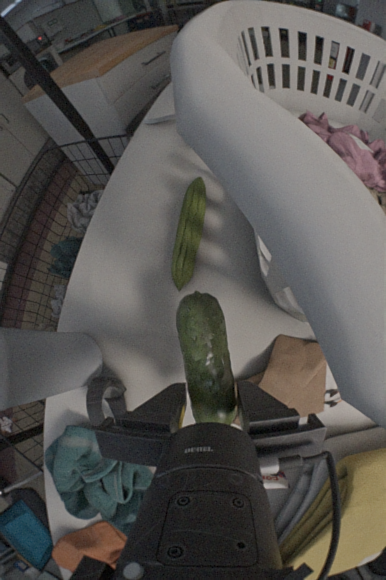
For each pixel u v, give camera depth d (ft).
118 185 1.211
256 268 0.973
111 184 1.224
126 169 1.233
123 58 1.682
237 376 0.888
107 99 2.052
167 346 0.965
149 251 1.076
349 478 0.400
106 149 3.298
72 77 1.626
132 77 2.097
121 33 7.477
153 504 0.165
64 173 5.275
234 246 1.011
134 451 0.355
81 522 0.770
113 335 1.017
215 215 1.060
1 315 4.575
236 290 0.968
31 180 4.569
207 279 0.999
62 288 2.608
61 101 1.409
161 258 1.057
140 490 0.769
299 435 0.316
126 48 1.637
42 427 2.156
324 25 0.377
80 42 4.504
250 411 0.440
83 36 4.470
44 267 4.616
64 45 4.568
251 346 0.906
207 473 0.204
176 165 1.173
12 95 2.765
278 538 0.533
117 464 0.795
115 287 1.067
